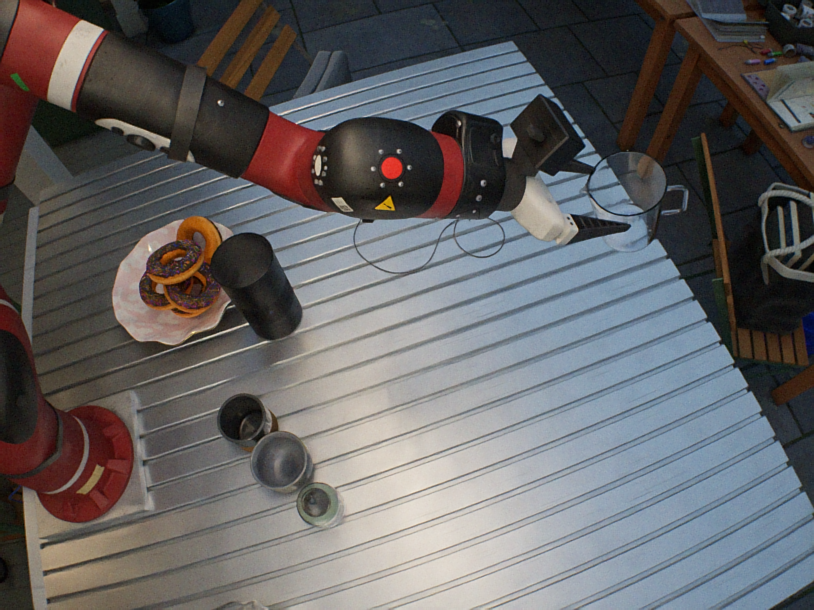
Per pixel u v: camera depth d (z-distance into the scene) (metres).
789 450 1.569
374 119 0.457
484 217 0.536
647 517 0.756
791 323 1.235
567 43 2.595
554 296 0.952
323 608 0.733
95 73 0.435
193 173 1.168
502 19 2.725
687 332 0.893
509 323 0.929
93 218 1.127
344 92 1.246
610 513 0.765
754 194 2.067
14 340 0.586
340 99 1.235
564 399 0.857
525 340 0.911
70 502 0.786
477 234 1.022
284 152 0.552
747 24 1.456
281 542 0.794
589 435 0.825
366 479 0.833
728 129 2.251
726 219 2.016
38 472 0.655
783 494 0.745
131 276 0.992
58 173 1.560
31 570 0.775
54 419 0.681
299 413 0.893
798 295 1.129
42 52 0.410
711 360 0.864
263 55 2.726
